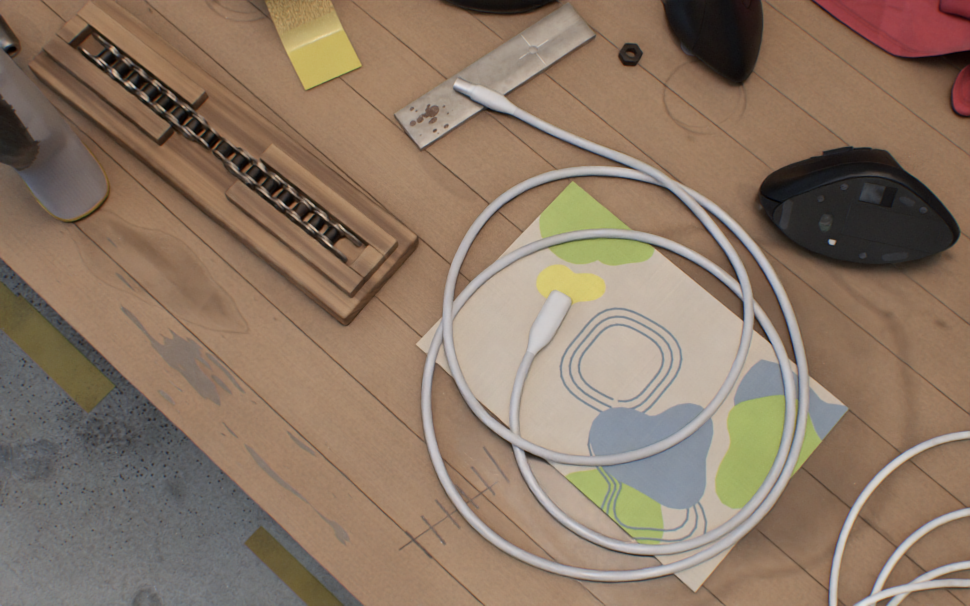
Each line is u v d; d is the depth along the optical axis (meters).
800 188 0.746
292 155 0.779
